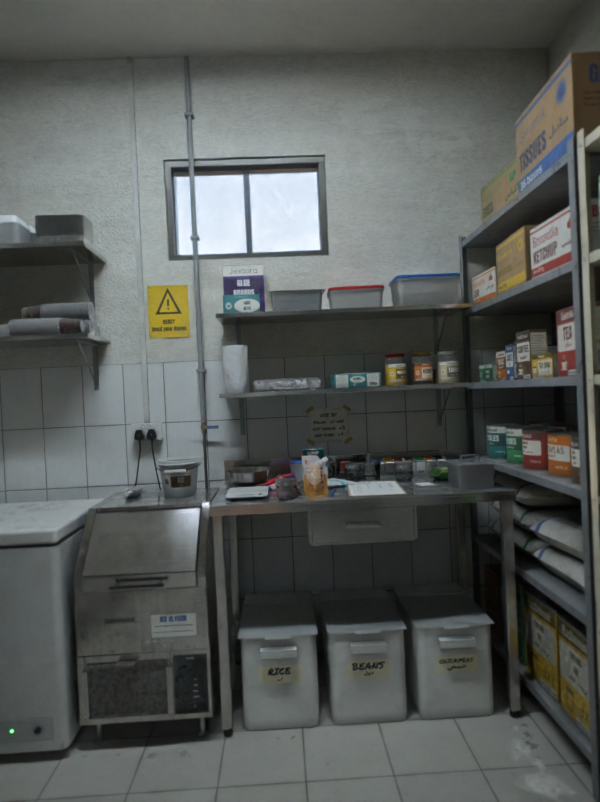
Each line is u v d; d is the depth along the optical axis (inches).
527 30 101.61
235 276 103.11
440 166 106.69
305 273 106.06
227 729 82.52
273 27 97.59
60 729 78.21
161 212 105.07
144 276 105.09
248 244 108.79
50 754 79.93
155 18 93.92
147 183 104.93
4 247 91.84
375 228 106.41
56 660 78.08
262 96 105.46
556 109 71.65
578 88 67.64
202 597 80.50
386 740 79.64
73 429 104.96
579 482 70.13
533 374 81.15
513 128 107.07
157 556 81.70
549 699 79.36
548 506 88.88
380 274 106.53
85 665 80.06
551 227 74.26
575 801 66.45
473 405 107.36
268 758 76.87
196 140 105.15
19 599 77.80
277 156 105.87
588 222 64.07
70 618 81.45
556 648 78.24
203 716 80.68
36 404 104.69
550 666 79.97
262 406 106.06
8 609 77.76
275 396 106.12
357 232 106.30
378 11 94.70
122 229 104.87
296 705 83.28
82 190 104.56
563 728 73.99
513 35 102.88
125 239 104.91
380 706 83.69
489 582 102.58
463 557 105.21
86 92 104.40
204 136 105.19
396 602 99.05
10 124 104.01
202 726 82.71
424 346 106.94
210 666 80.84
